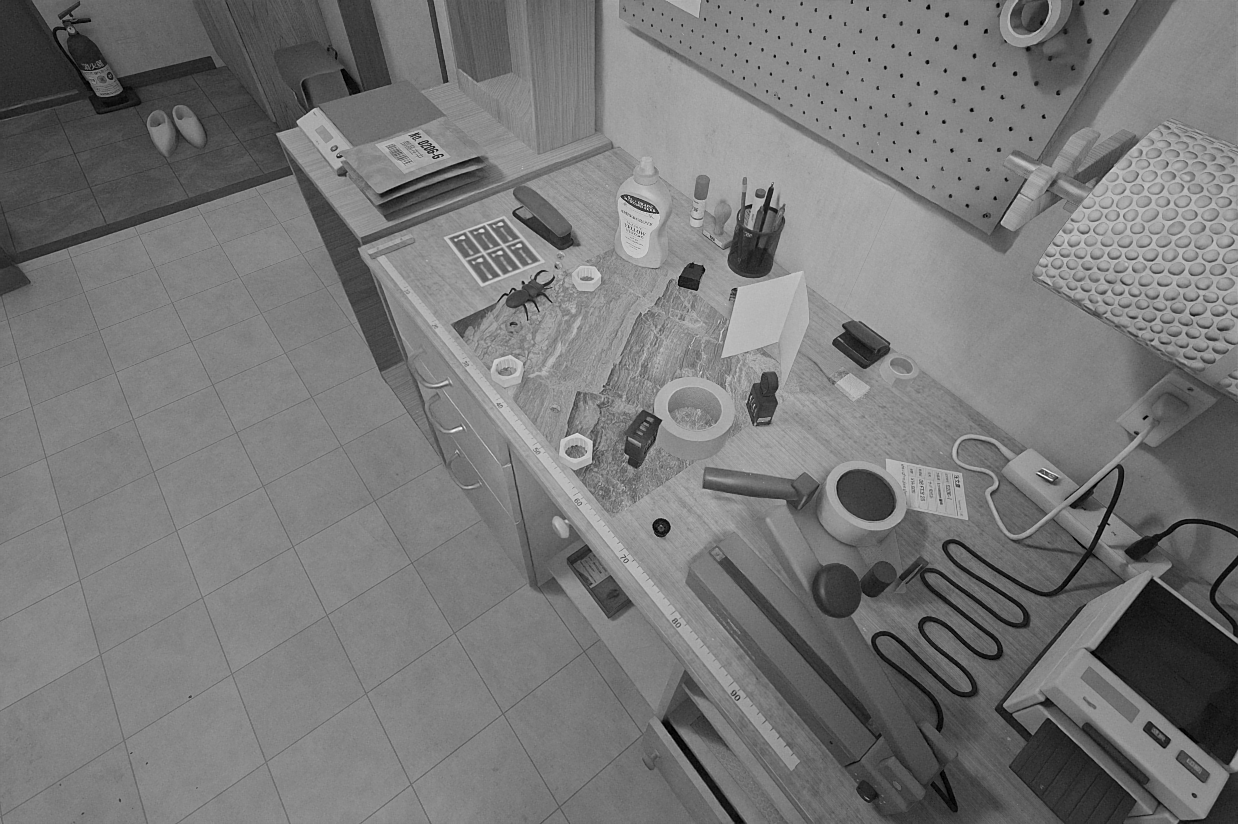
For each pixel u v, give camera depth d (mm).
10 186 2497
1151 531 811
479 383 928
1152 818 568
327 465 1776
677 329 1010
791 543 566
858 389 934
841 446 884
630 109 1250
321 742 1358
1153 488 782
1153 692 582
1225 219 433
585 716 1408
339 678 1437
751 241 1033
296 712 1392
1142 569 750
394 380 1910
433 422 1205
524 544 1365
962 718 674
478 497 1521
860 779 614
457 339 980
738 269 1101
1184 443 728
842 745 609
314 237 2376
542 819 1288
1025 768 584
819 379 958
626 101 1247
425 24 2583
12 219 2375
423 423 1818
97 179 2546
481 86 1366
